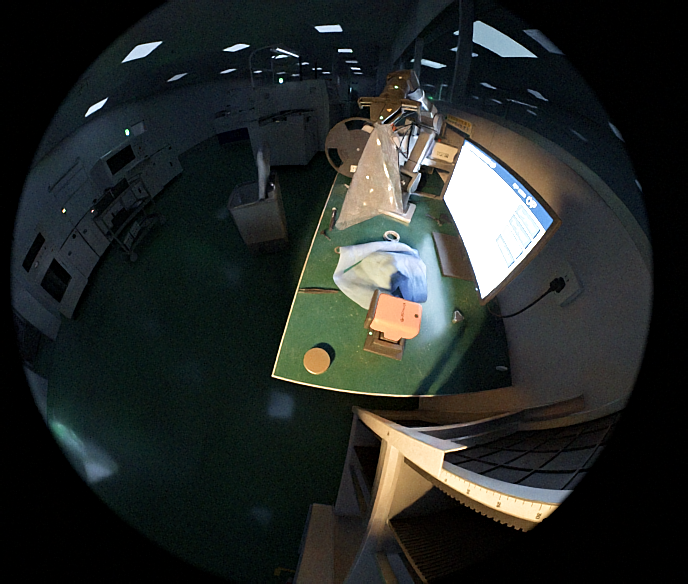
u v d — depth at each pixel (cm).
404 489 18.2
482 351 40.5
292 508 50.9
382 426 34.0
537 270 33.6
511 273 29.1
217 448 70.9
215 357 107.8
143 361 96.3
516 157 36.8
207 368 102.5
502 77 76.8
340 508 46.9
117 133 183.9
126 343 101.8
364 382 38.7
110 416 54.1
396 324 30.3
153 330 113.9
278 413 90.1
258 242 147.5
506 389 35.7
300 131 211.8
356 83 1047.9
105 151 174.1
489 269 37.4
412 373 39.2
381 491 19.9
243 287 141.5
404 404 92.4
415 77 26.6
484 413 39.2
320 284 54.3
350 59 481.7
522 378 30.9
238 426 82.5
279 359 41.7
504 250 31.5
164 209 231.9
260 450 74.8
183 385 92.6
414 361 41.0
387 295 33.6
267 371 105.2
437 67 163.8
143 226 179.4
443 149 65.9
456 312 46.2
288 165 283.5
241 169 289.8
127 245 148.6
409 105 27.2
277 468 68.6
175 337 113.0
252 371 104.5
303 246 166.8
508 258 30.1
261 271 150.7
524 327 36.2
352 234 66.7
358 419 77.7
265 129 210.5
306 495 58.0
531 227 22.5
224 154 375.9
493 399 39.7
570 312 19.6
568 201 19.1
